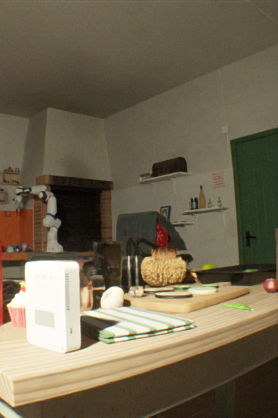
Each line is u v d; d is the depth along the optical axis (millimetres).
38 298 512
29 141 5616
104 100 5190
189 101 4557
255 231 3676
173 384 547
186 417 1875
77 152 5457
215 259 4036
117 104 5350
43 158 5100
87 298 782
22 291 653
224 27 3352
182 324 569
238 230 3825
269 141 3638
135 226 3687
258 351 699
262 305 732
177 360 509
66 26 3346
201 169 4325
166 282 1136
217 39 3575
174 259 1163
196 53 3874
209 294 839
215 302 792
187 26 3358
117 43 3676
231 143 4002
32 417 423
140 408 502
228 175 4013
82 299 771
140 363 469
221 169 4096
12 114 5623
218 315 672
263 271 1092
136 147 5275
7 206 5391
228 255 3906
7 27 3309
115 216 5504
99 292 932
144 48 3780
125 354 458
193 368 579
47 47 3715
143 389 511
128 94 4993
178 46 3734
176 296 800
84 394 453
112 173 5653
